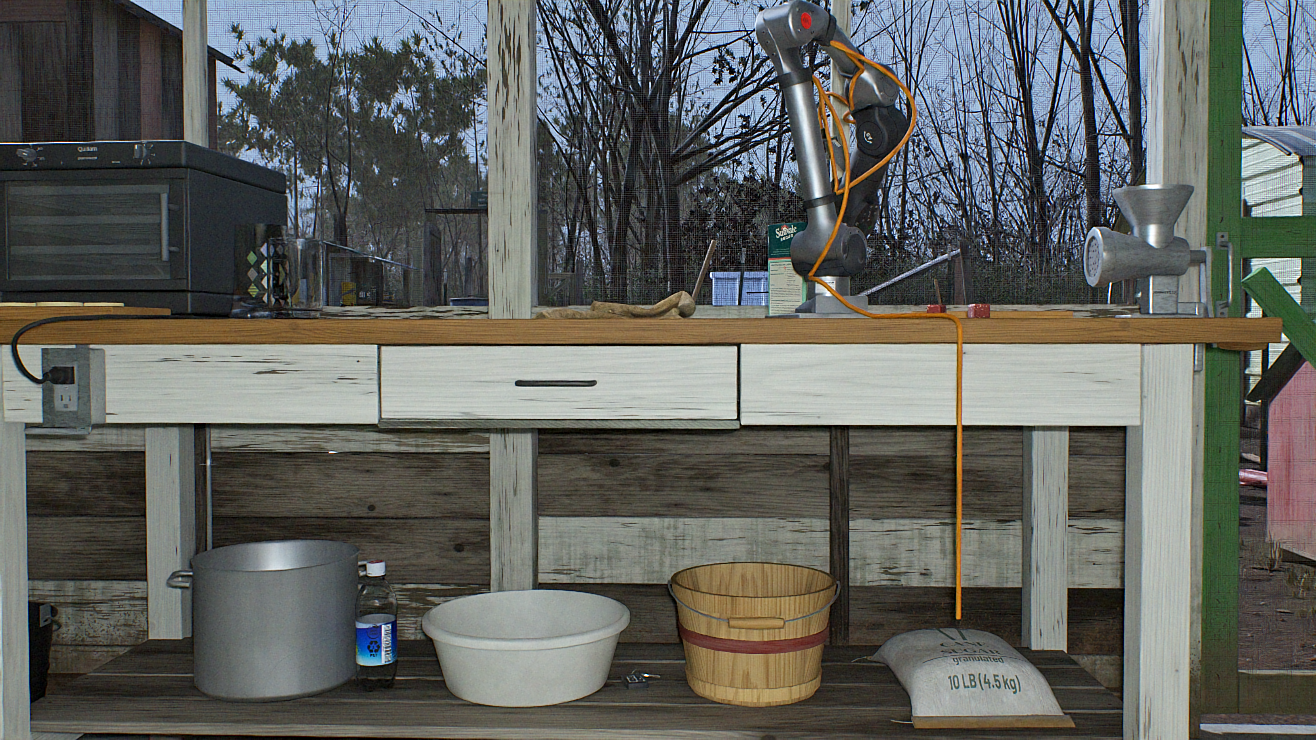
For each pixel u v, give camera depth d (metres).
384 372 1.678
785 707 1.872
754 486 2.411
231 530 2.467
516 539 2.381
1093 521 2.378
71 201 2.063
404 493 2.448
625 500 2.425
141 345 1.696
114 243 2.213
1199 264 2.299
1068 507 2.380
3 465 1.715
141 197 2.005
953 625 2.399
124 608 2.484
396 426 1.682
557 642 1.827
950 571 2.396
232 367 1.691
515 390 1.670
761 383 1.655
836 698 1.909
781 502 2.409
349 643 1.989
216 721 1.800
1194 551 2.316
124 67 3.906
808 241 1.783
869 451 2.397
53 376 1.613
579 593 2.145
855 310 1.709
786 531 2.410
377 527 2.451
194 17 2.408
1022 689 1.819
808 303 1.766
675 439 2.416
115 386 1.700
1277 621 3.306
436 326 1.614
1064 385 1.633
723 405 1.655
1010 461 2.383
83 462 2.478
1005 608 2.392
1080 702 1.887
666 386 1.659
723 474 2.413
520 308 2.367
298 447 2.455
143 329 1.634
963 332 1.579
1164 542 1.623
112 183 2.064
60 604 2.491
